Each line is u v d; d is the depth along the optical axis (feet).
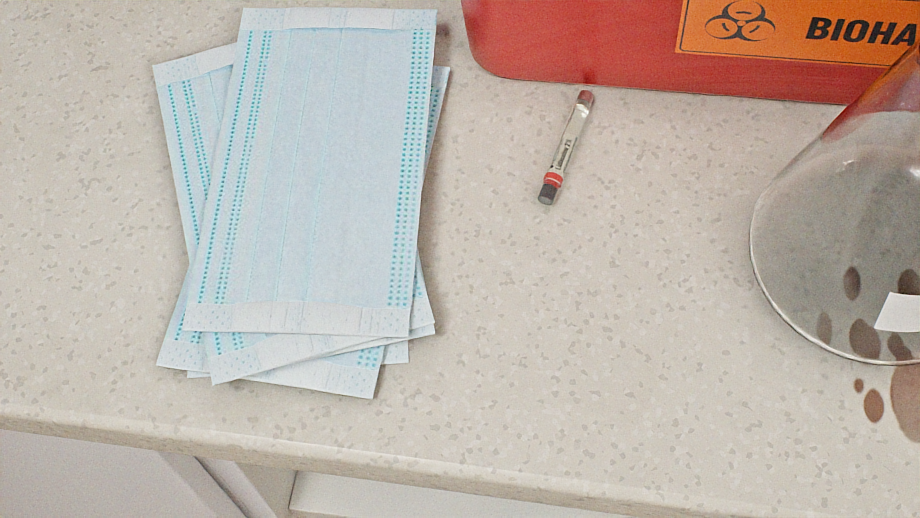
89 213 1.781
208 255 1.654
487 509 2.560
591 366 1.611
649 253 1.690
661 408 1.576
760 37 1.647
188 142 1.770
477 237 1.720
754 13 1.600
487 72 1.863
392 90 1.773
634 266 1.681
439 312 1.665
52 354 1.670
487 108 1.829
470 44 1.830
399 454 1.567
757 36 1.646
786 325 1.623
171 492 2.176
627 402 1.583
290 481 2.589
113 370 1.652
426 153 1.774
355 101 1.761
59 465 2.126
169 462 2.010
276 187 1.693
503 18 1.693
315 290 1.610
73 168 1.823
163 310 1.693
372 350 1.621
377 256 1.637
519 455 1.556
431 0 1.941
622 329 1.635
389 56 1.804
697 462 1.537
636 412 1.575
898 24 1.579
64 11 1.978
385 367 1.629
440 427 1.582
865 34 1.608
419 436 1.578
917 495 1.499
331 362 1.615
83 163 1.826
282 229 1.662
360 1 1.949
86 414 1.623
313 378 1.600
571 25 1.686
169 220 1.766
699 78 1.763
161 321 1.685
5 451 2.096
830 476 1.517
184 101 1.807
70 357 1.666
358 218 1.668
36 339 1.683
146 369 1.650
